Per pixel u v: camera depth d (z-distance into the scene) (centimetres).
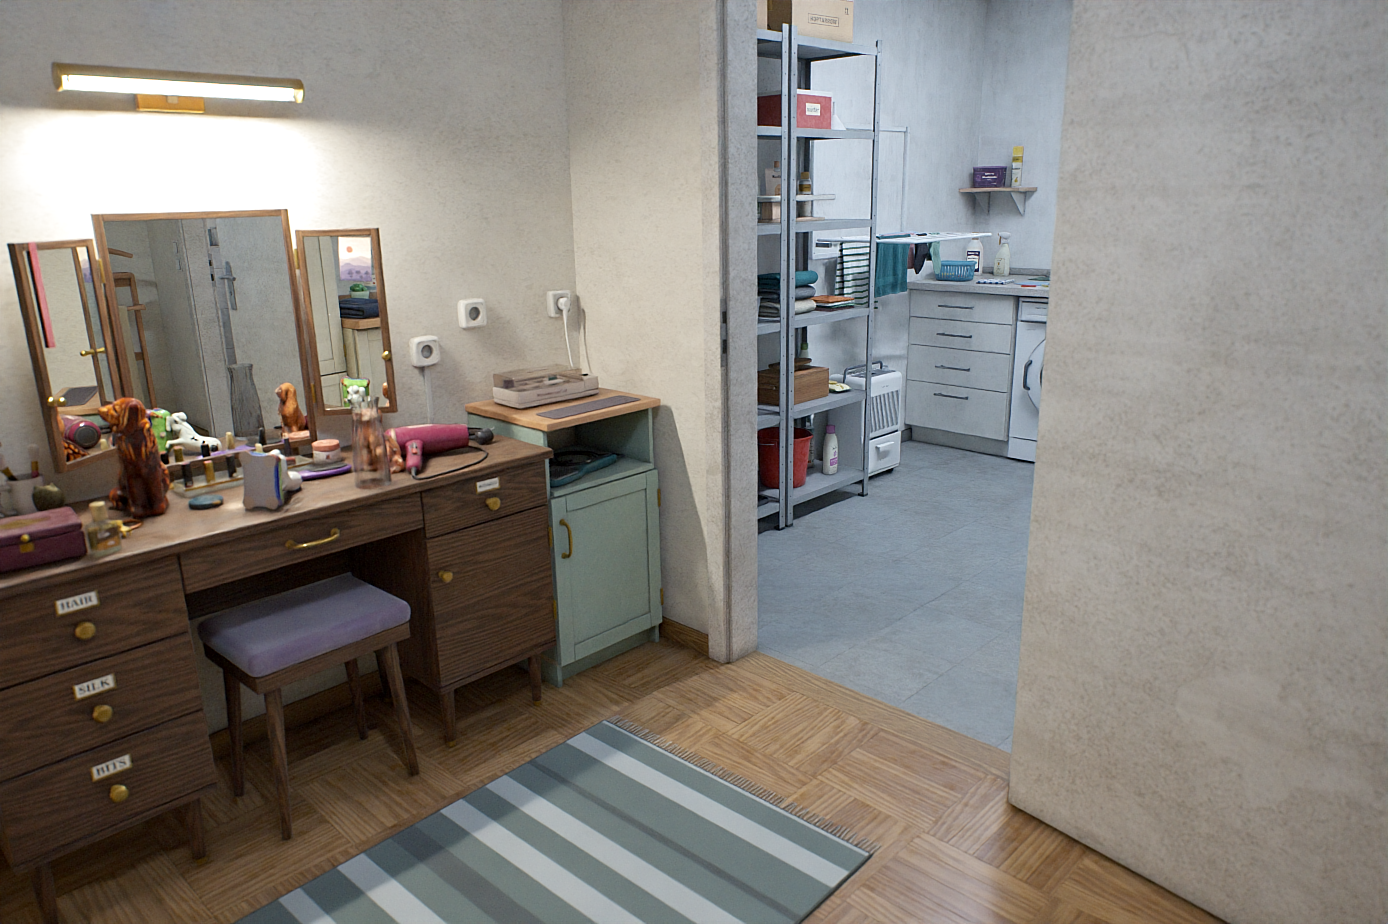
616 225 287.6
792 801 225.6
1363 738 160.3
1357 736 161.0
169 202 218.8
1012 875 200.4
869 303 424.6
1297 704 167.7
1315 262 153.2
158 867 208.1
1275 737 171.8
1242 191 159.8
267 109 230.4
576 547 273.7
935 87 506.0
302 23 232.6
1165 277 172.4
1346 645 159.8
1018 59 522.3
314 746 253.0
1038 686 210.3
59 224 204.4
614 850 209.6
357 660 274.1
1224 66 158.5
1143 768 193.6
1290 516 163.1
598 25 275.4
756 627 300.0
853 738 251.6
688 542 294.6
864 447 446.6
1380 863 161.7
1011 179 524.2
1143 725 191.9
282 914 192.8
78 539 178.8
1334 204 149.7
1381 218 145.2
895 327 519.2
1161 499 180.5
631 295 289.4
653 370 289.5
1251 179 158.4
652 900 194.5
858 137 398.0
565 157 294.9
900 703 268.3
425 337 269.2
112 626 183.3
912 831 214.7
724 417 272.8
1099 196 179.4
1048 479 198.9
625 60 270.8
